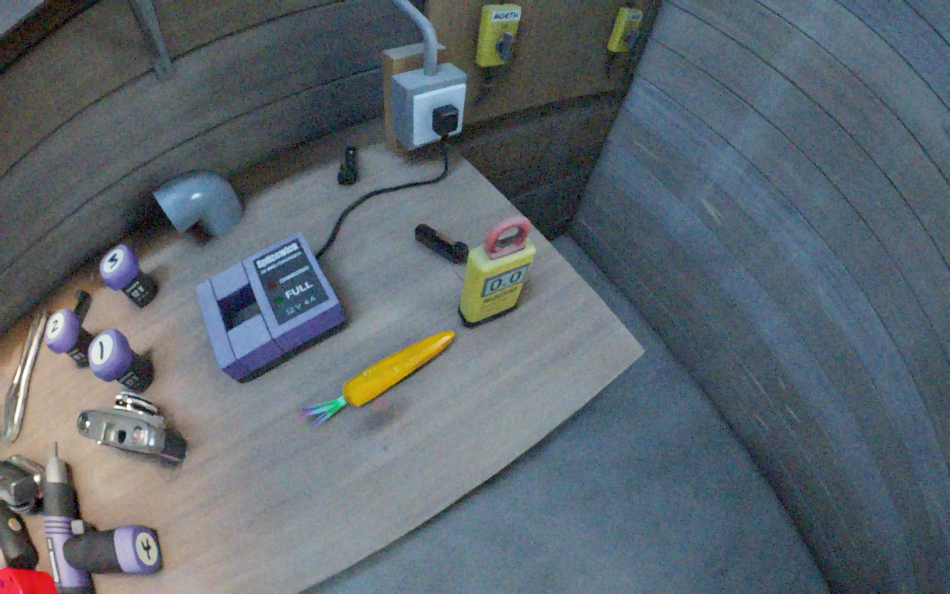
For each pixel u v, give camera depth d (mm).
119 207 443
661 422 1319
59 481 260
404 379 420
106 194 409
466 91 711
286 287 391
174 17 298
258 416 380
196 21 324
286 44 442
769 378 1068
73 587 196
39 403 325
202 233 495
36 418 313
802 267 816
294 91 517
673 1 730
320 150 598
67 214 371
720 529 1111
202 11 319
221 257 476
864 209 571
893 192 473
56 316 310
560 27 680
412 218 534
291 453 366
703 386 1383
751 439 1230
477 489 1164
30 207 305
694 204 1074
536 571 1040
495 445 392
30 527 233
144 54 307
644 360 1443
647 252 1359
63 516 238
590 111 1045
